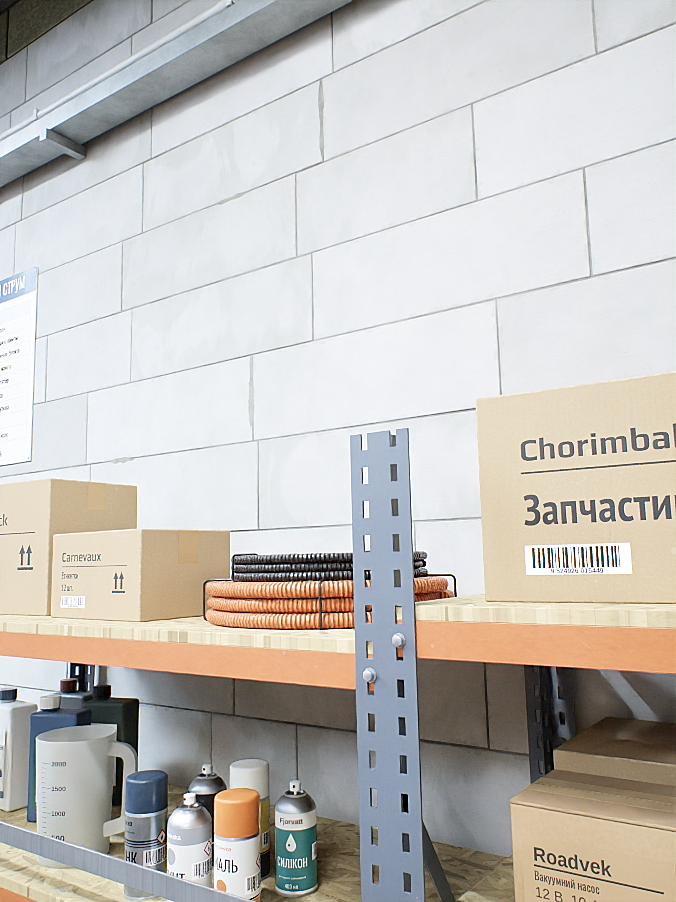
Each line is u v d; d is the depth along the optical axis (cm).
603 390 82.9
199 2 197.3
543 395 86.5
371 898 83.0
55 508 145.4
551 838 79.4
